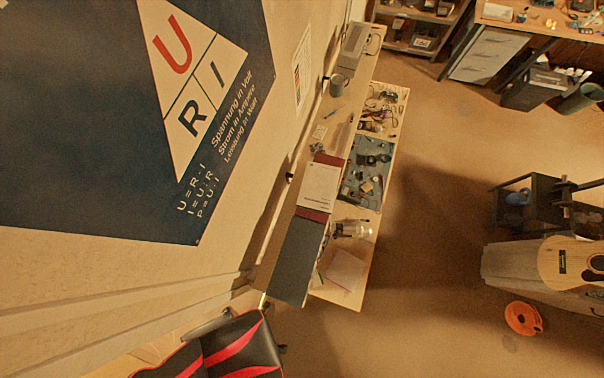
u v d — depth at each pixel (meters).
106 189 0.241
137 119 0.251
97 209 0.238
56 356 0.248
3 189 0.165
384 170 1.478
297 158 1.242
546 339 1.761
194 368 1.311
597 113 2.389
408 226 2.096
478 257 1.979
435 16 2.281
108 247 0.270
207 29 0.313
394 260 2.004
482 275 1.919
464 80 2.531
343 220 1.385
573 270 1.151
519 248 1.638
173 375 1.184
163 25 0.248
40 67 0.165
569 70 2.369
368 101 1.666
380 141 1.549
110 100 0.218
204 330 1.302
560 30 1.829
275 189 0.972
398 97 1.665
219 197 0.491
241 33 0.392
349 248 1.328
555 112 2.417
